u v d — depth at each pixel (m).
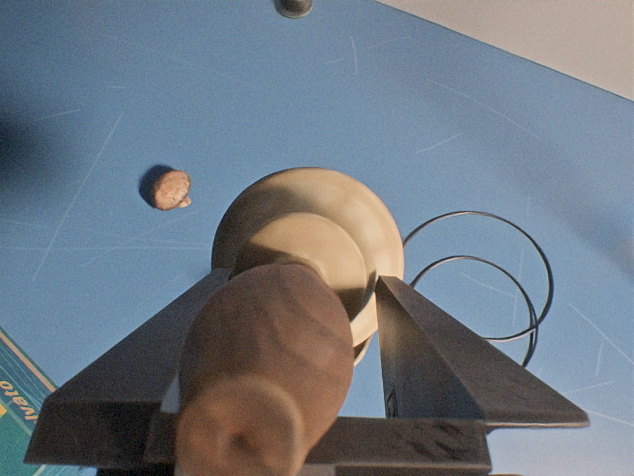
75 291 0.484
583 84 0.578
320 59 0.579
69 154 0.532
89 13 0.593
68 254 0.496
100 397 0.076
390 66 0.579
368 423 0.071
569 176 0.538
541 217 0.522
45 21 0.588
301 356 0.051
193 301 0.128
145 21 0.591
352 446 0.069
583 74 0.569
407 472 0.071
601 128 0.559
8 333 0.470
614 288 0.499
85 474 0.432
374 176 0.532
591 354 0.477
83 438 0.071
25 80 0.561
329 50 0.584
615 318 0.489
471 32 0.587
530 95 0.571
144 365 0.088
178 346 0.097
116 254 0.497
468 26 0.581
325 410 0.052
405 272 0.499
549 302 0.490
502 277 0.500
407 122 0.555
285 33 0.590
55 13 0.592
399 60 0.582
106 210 0.512
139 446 0.071
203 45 0.582
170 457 0.066
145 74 0.567
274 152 0.539
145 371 0.086
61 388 0.078
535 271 0.503
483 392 0.085
